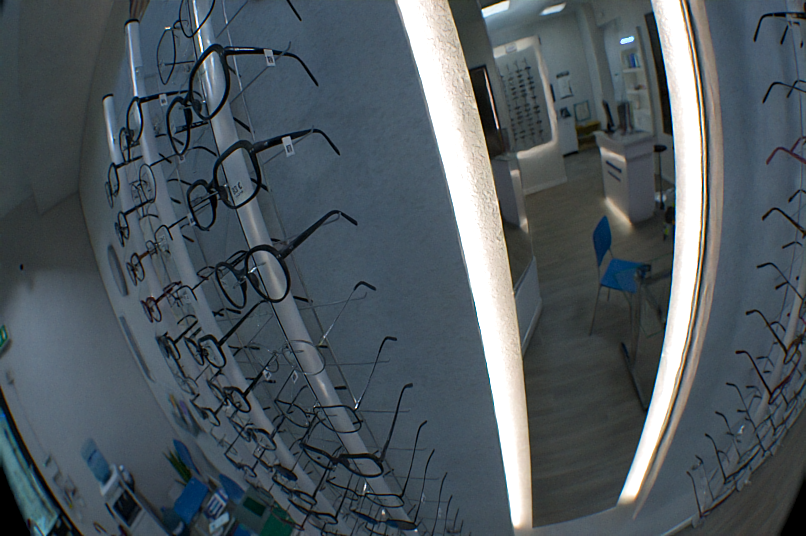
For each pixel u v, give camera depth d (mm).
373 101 325
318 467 685
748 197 183
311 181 384
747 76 135
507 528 565
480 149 394
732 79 155
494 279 450
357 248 396
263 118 374
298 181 390
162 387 1495
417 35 366
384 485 375
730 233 213
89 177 1033
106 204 953
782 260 149
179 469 1702
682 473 361
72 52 446
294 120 362
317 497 477
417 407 469
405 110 319
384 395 482
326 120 349
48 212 930
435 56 370
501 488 499
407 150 333
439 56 368
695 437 322
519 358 484
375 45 303
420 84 308
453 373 421
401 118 323
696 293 308
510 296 452
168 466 1741
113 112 336
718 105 183
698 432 316
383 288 405
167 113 214
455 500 557
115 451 1205
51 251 952
